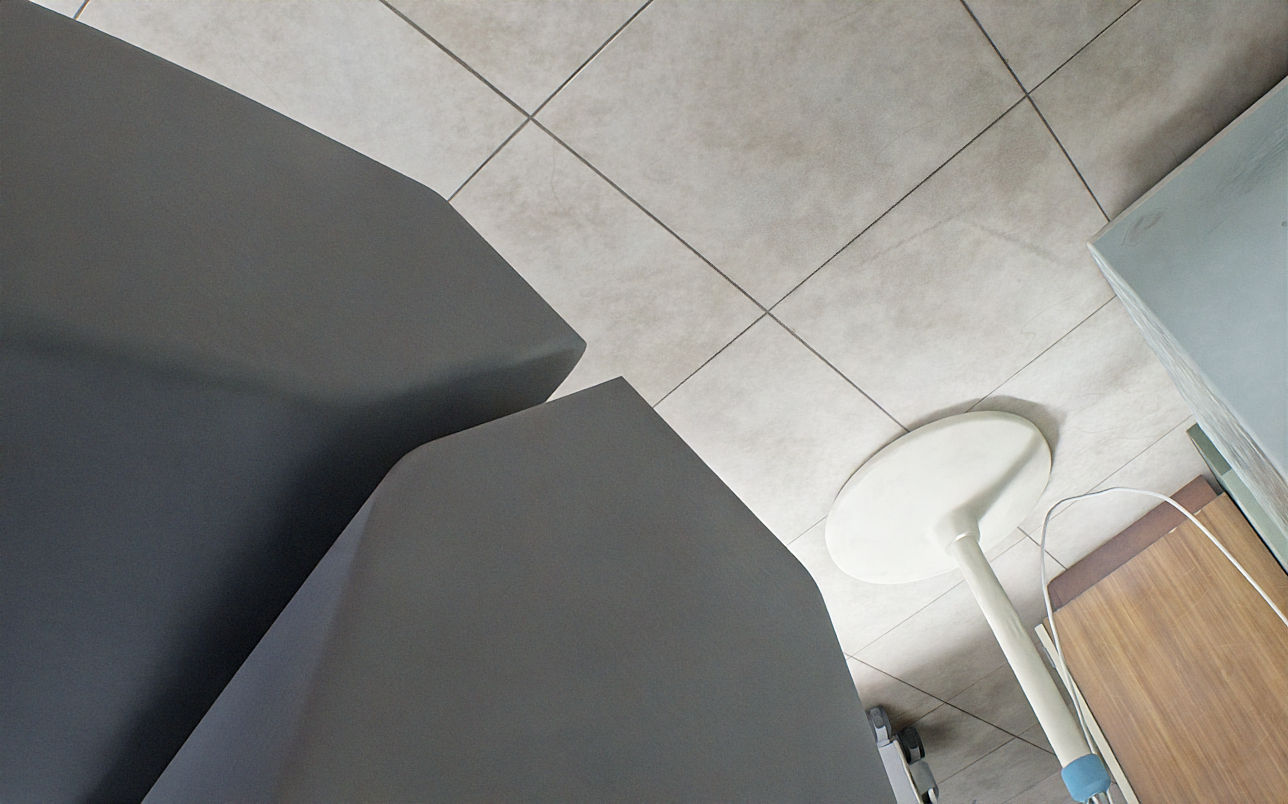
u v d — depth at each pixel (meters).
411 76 0.939
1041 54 1.077
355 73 0.923
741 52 1.001
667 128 1.043
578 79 0.982
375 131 0.969
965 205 1.203
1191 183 1.122
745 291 1.217
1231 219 1.067
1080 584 1.831
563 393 1.261
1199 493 1.744
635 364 1.256
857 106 1.075
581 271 1.142
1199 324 1.045
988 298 1.319
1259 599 1.583
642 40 0.969
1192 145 1.216
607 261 1.141
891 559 1.598
